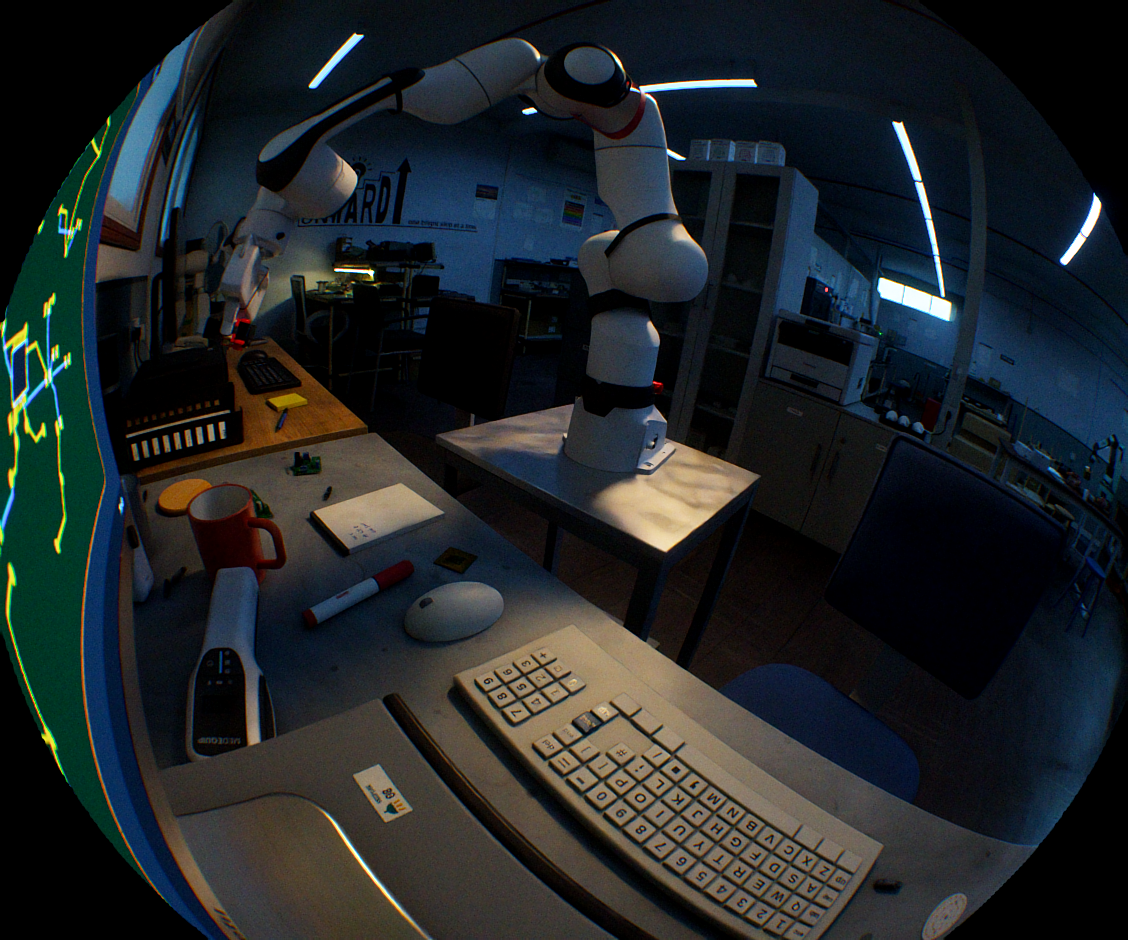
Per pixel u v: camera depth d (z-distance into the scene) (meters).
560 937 0.122
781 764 0.313
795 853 0.215
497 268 5.204
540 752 0.299
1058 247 1.808
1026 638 1.460
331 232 3.657
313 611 0.383
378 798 0.177
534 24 1.740
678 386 2.556
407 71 0.394
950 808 0.736
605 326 0.700
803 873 0.199
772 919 0.164
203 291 1.554
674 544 0.589
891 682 0.726
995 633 0.504
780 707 0.716
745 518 0.874
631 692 0.366
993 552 0.522
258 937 0.059
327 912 0.099
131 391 0.693
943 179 2.417
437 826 0.172
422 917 0.120
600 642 0.438
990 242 3.160
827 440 1.959
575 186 5.366
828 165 3.553
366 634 0.394
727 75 2.256
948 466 0.605
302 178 0.431
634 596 0.619
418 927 0.109
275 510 0.544
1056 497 3.386
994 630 0.506
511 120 4.095
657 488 0.734
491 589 0.451
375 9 1.328
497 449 0.786
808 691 0.749
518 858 0.165
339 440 0.774
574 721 0.328
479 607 0.425
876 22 0.770
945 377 6.477
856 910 0.158
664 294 0.617
